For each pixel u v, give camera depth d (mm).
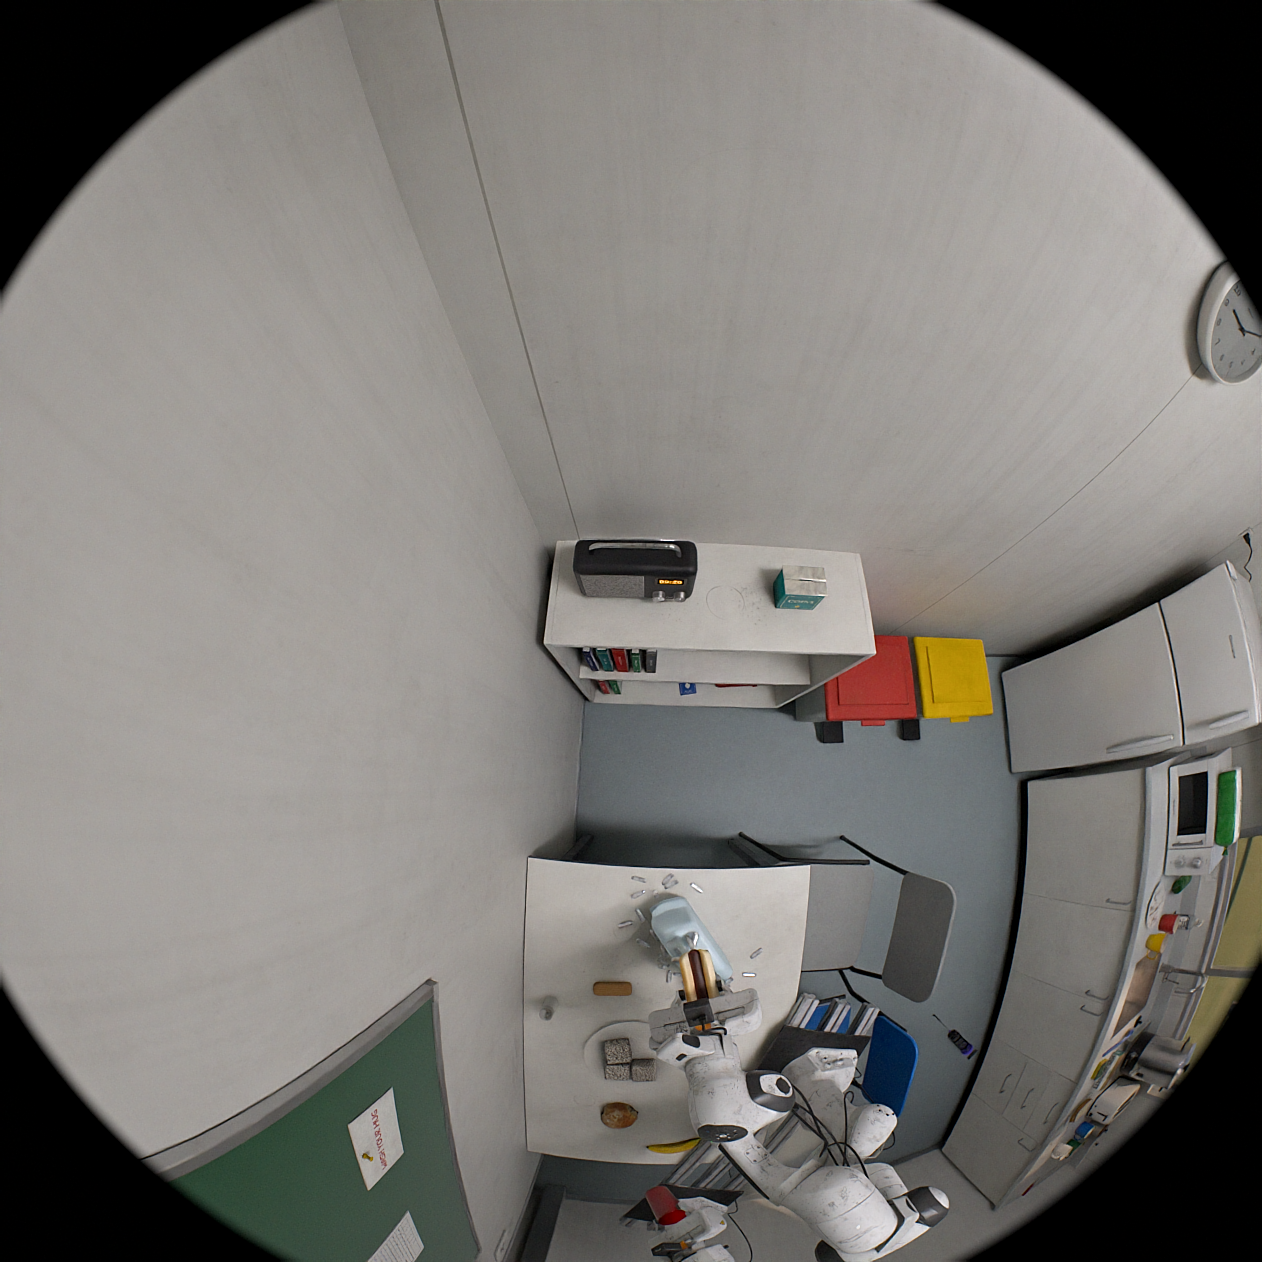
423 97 131
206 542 181
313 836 279
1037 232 158
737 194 269
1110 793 858
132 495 117
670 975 806
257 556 230
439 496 506
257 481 218
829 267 336
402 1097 257
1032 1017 759
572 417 636
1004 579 979
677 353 503
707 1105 324
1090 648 1049
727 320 441
